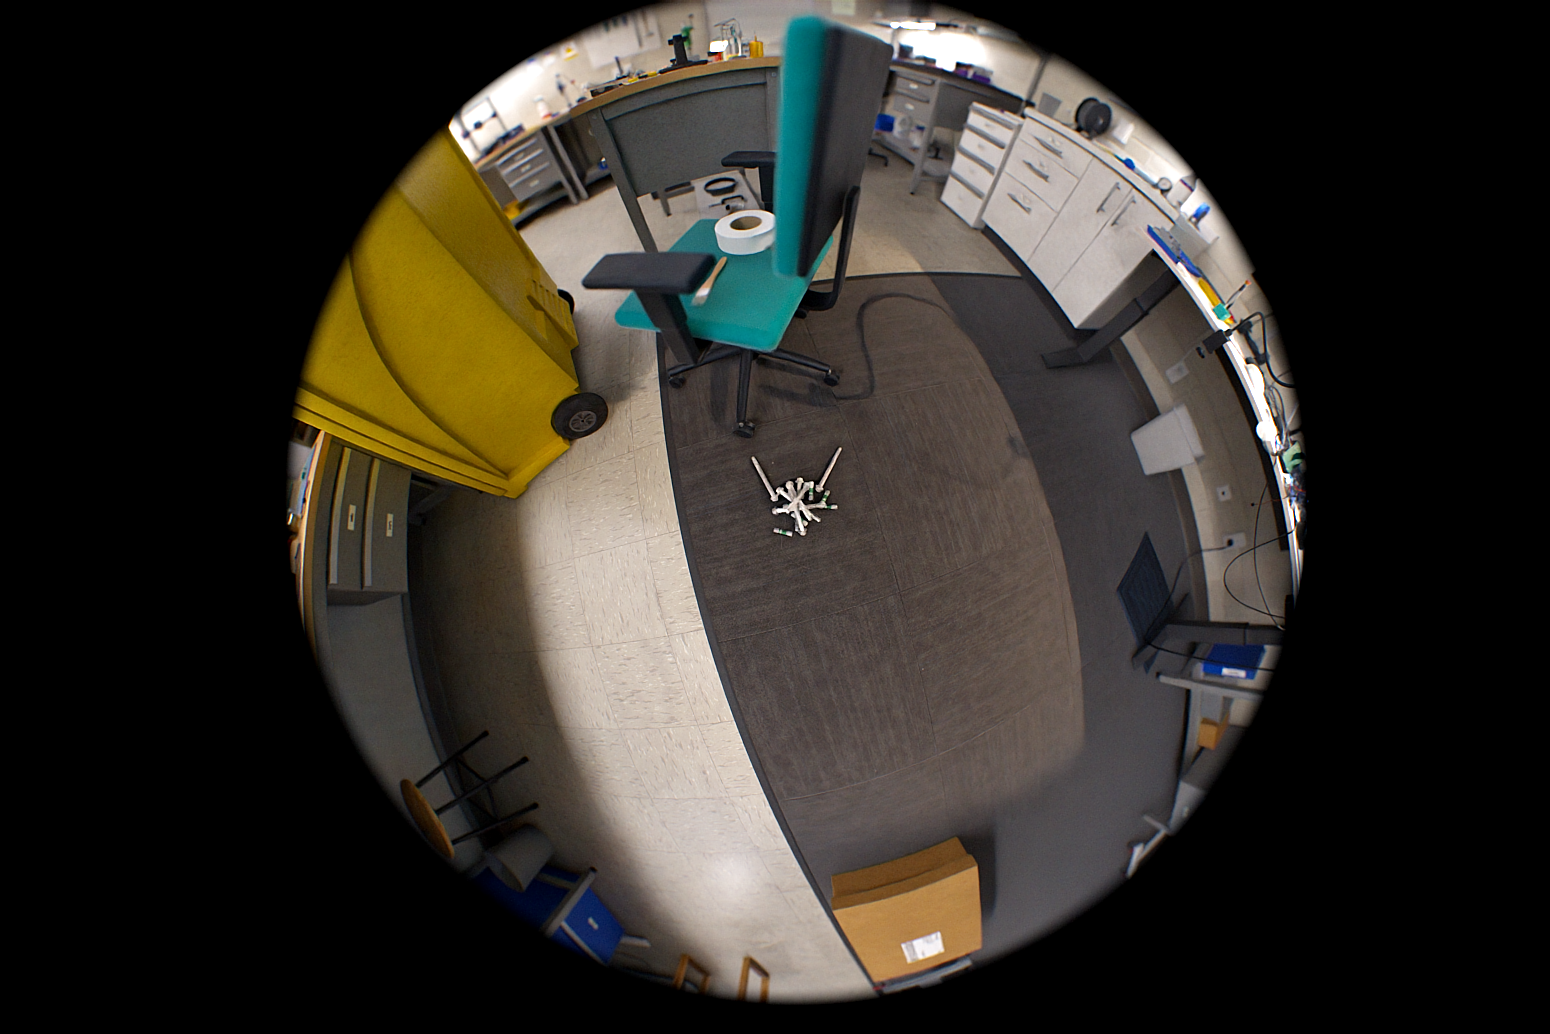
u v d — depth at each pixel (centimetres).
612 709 75.0
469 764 60.4
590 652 79.5
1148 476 90.2
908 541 87.1
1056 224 76.0
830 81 12.0
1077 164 46.8
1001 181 87.4
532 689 74.8
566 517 90.1
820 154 20.6
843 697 76.8
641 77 28.6
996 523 87.6
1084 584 81.1
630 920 41.9
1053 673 74.2
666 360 103.2
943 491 90.3
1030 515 87.9
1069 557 83.8
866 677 78.1
